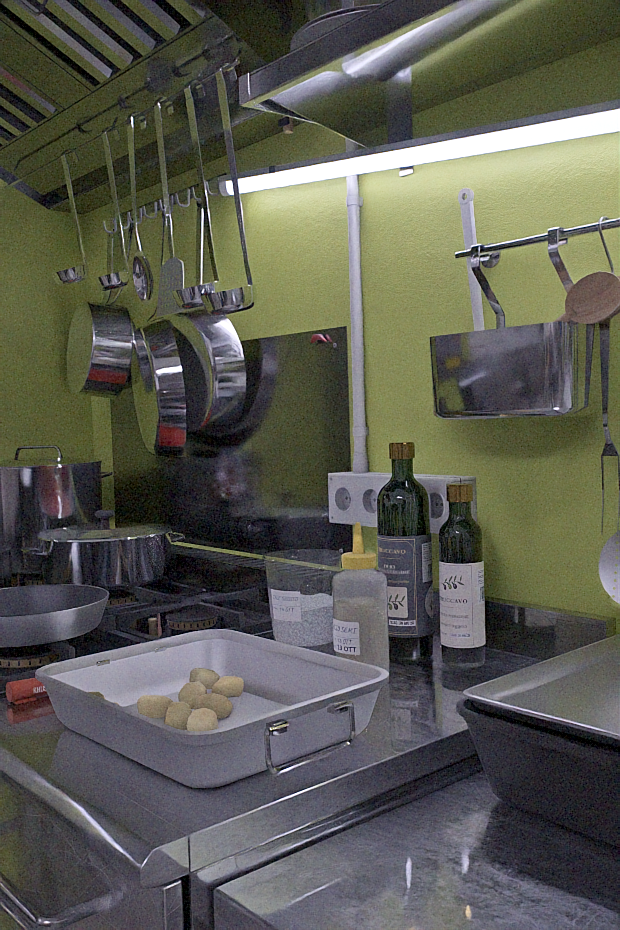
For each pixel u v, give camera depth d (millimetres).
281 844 806
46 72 1641
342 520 1478
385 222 1440
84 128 1773
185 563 1806
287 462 1662
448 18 1047
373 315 1473
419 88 1268
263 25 1382
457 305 1338
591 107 1090
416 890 738
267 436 1703
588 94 1155
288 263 1629
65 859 870
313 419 1599
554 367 1090
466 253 1255
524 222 1240
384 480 1399
